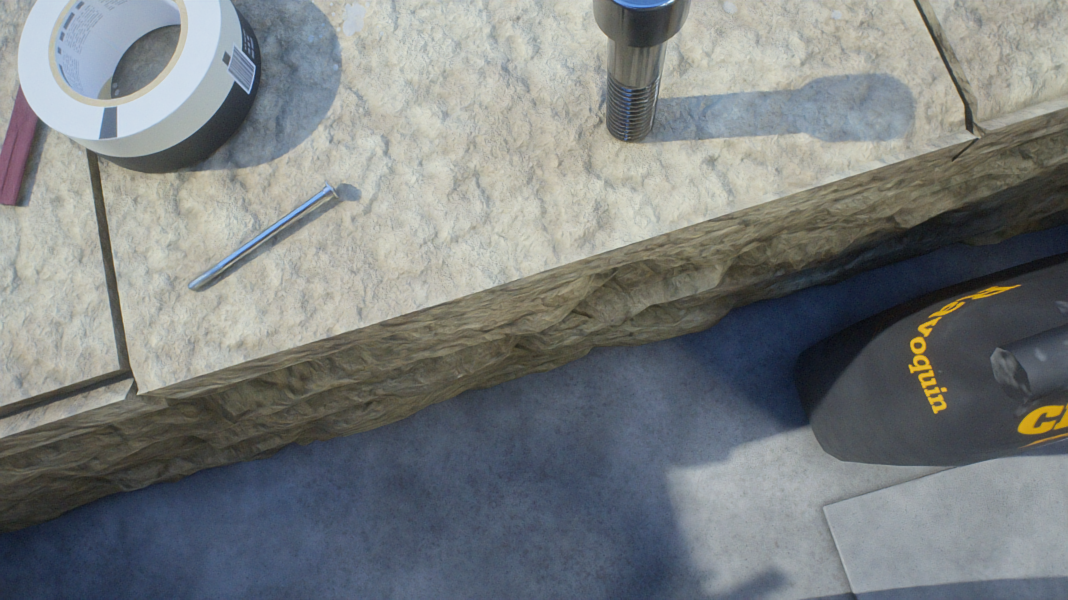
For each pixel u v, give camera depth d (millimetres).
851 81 389
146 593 979
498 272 392
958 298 588
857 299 948
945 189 603
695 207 389
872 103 385
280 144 421
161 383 403
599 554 921
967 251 943
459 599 930
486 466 960
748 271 678
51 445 563
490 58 417
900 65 387
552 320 568
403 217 403
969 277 936
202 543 984
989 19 386
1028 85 377
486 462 961
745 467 922
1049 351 448
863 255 780
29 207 434
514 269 392
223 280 408
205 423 643
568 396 966
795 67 395
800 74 394
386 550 954
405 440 980
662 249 419
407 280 395
